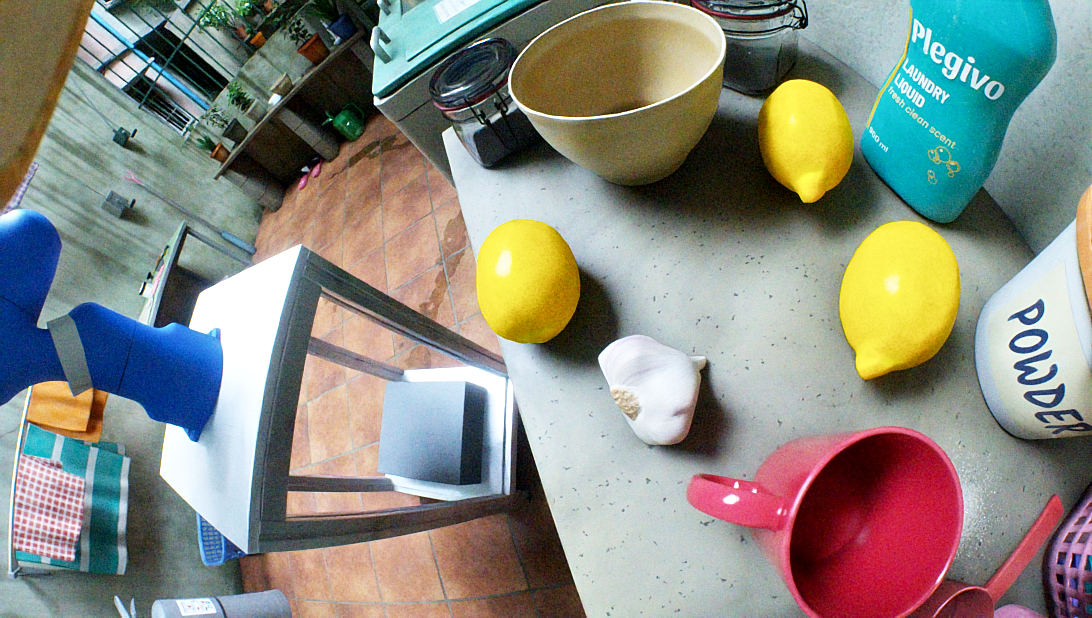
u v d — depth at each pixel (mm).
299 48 1761
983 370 113
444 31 474
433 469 818
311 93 2163
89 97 1208
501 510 773
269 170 2516
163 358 340
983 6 52
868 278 141
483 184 373
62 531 491
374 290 546
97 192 1237
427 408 896
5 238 148
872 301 136
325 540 363
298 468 1351
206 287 1945
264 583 1176
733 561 159
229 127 1882
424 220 1597
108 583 620
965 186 123
